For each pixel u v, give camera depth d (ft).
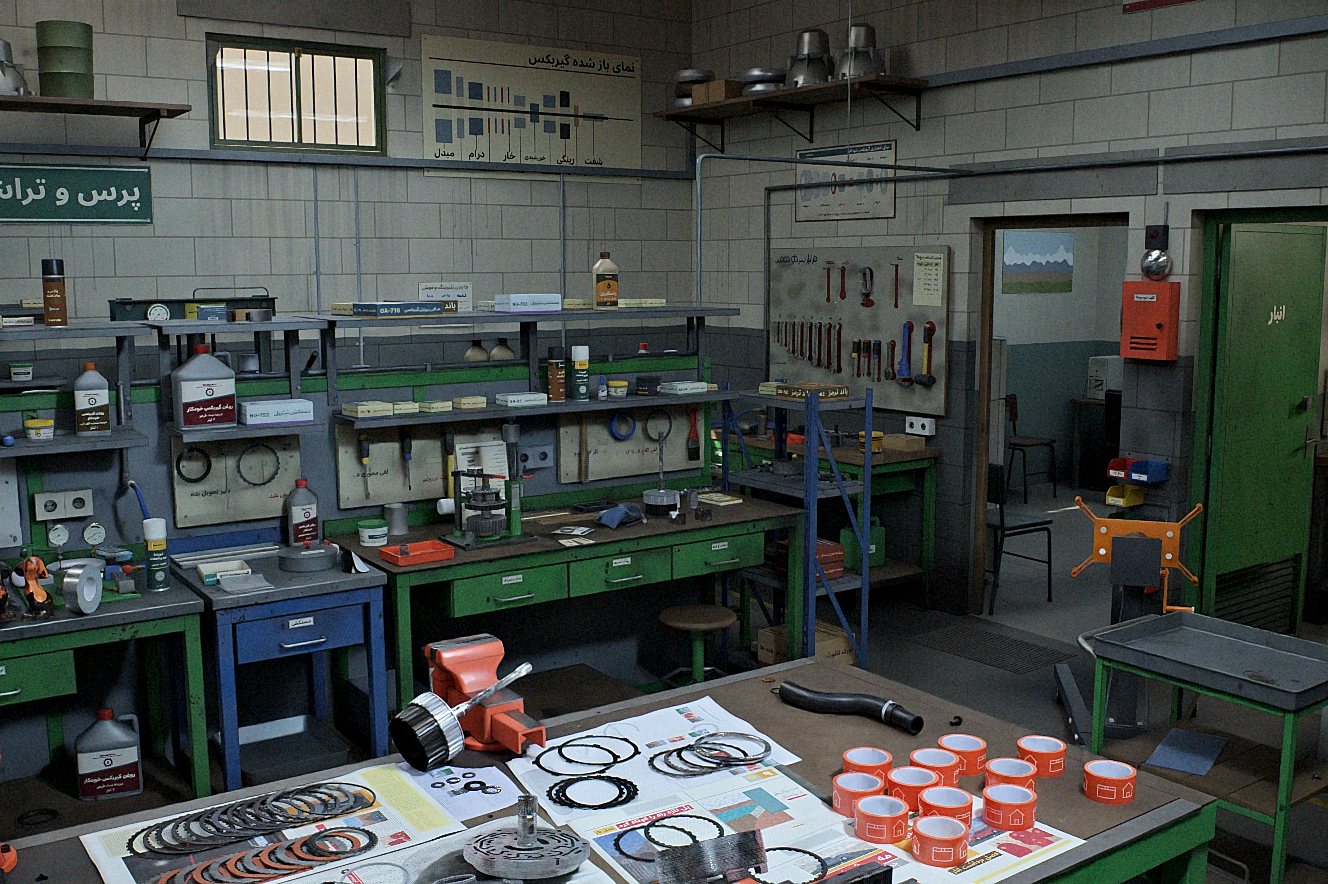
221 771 13.230
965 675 18.584
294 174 22.044
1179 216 17.633
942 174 21.019
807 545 16.452
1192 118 17.328
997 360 23.314
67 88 18.656
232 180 21.435
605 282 16.261
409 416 14.318
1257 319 18.198
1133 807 7.475
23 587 12.132
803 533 16.293
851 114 22.847
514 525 14.564
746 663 17.752
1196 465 18.118
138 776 12.591
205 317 14.067
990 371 21.285
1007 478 33.950
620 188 25.966
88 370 12.580
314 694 14.673
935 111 21.196
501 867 6.397
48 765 13.200
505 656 16.325
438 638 15.735
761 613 21.994
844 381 23.390
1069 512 30.866
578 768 8.137
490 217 24.340
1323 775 10.943
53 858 6.817
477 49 23.746
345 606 12.792
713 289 26.665
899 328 22.123
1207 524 18.236
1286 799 10.133
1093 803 7.541
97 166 20.131
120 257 20.527
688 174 26.710
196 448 13.503
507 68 24.151
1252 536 18.789
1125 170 18.258
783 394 16.796
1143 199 18.085
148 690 13.555
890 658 19.423
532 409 15.212
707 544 15.413
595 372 16.616
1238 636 11.888
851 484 16.838
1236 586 19.773
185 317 20.007
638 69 25.856
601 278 16.233
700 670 16.404
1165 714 16.858
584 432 16.323
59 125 19.753
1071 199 19.109
